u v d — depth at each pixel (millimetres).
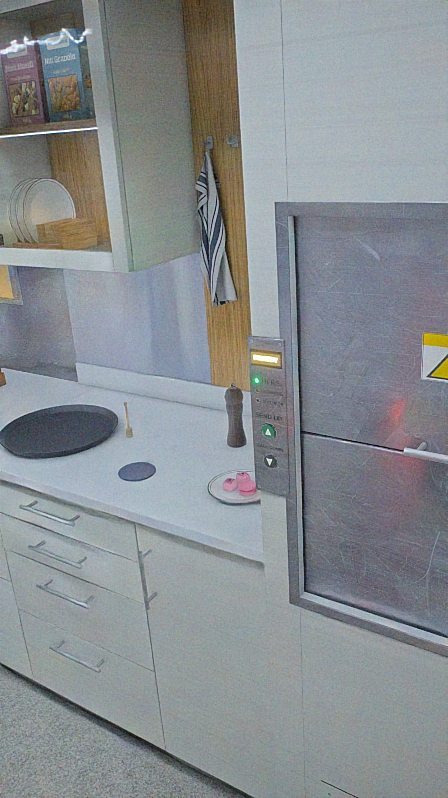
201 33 1763
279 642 1394
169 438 1994
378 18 885
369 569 1235
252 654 1595
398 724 1293
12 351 2838
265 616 1527
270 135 1025
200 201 1911
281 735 1494
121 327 2288
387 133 930
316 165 1002
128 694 1950
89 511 1750
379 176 956
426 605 1194
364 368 1101
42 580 1991
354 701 1336
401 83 897
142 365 2295
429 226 967
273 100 1003
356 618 1255
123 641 1870
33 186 2024
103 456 1912
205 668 1711
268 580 1350
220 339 2075
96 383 2438
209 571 1577
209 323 2077
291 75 975
